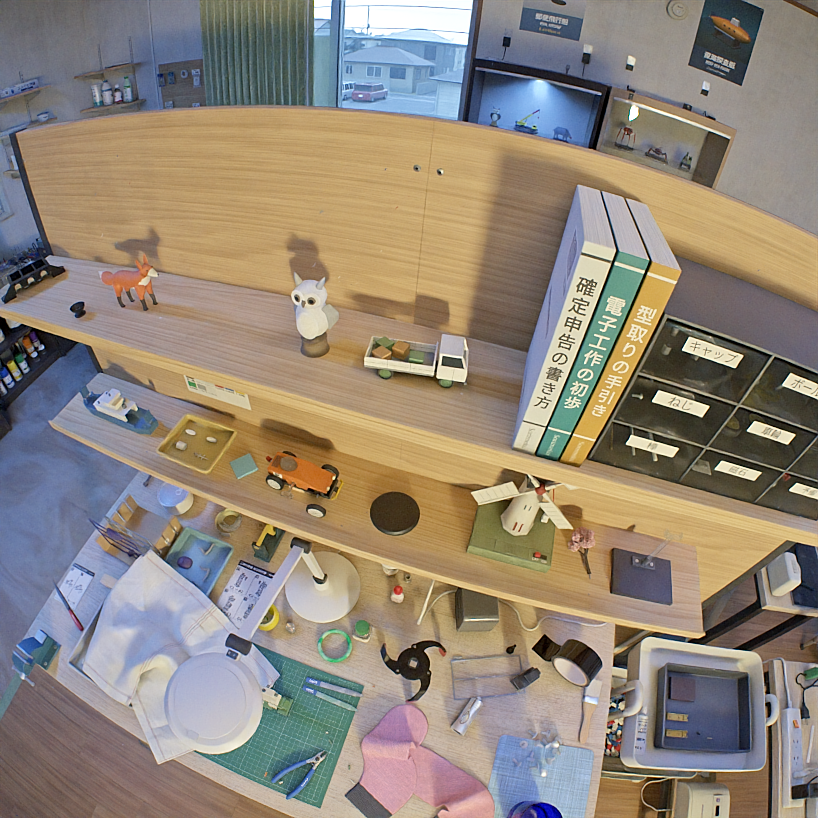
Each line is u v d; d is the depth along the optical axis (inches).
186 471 27.33
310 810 23.21
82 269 23.13
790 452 13.16
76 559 33.68
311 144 15.93
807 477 13.09
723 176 70.91
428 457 27.66
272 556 37.25
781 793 22.50
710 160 64.49
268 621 32.88
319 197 17.57
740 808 39.31
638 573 24.65
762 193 69.70
